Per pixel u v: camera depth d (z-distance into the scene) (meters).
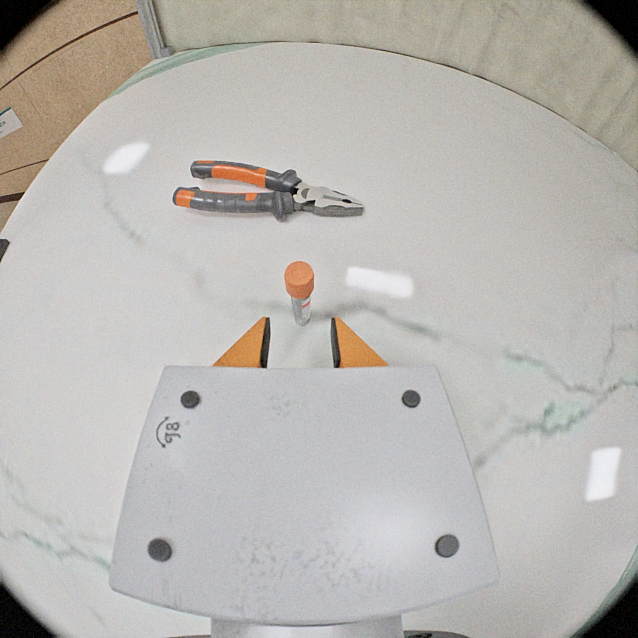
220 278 0.243
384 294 0.242
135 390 0.206
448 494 0.060
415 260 0.255
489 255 0.261
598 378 0.216
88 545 0.149
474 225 0.274
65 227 0.267
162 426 0.071
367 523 0.055
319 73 0.394
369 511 0.058
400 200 0.281
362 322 0.232
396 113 0.347
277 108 0.342
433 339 0.229
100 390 0.204
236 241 0.257
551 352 0.226
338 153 0.305
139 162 0.304
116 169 0.301
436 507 0.057
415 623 0.139
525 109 0.418
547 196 0.307
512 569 0.152
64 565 0.133
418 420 0.078
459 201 0.286
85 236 0.261
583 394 0.210
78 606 0.114
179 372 0.087
